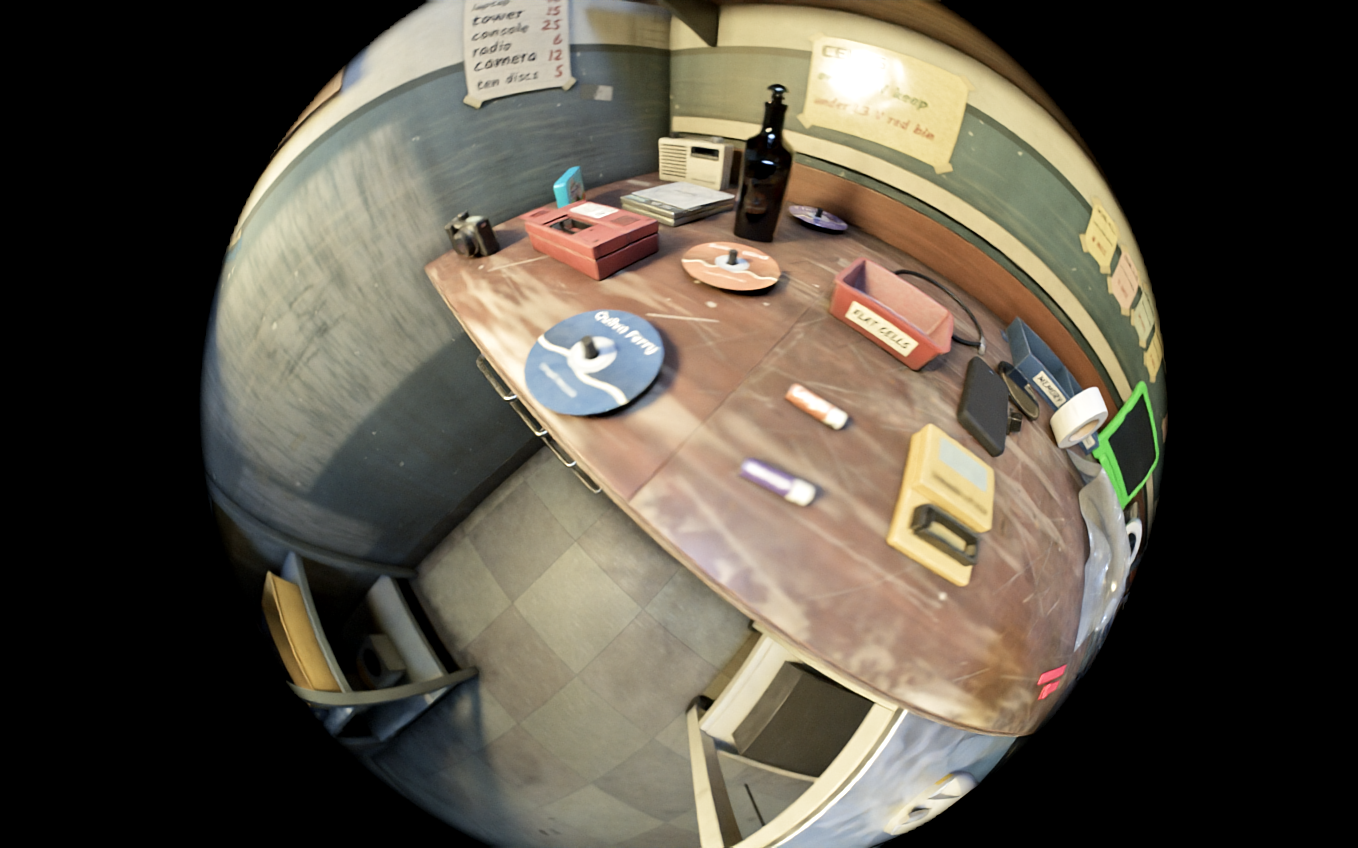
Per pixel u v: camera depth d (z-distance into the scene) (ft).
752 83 1.180
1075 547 0.368
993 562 0.444
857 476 0.599
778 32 0.751
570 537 2.677
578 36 0.749
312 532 0.984
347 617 1.352
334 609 1.173
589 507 2.864
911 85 0.614
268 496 0.552
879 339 0.827
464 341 1.737
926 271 1.285
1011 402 0.753
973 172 0.764
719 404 0.701
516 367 0.751
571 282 0.991
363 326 1.045
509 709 1.586
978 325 0.999
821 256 1.194
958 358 0.861
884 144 1.032
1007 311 1.064
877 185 1.264
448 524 2.480
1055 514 0.474
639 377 0.685
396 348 1.312
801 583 0.475
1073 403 0.509
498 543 2.567
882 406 0.713
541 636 2.099
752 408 0.696
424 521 2.161
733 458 0.621
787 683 1.309
